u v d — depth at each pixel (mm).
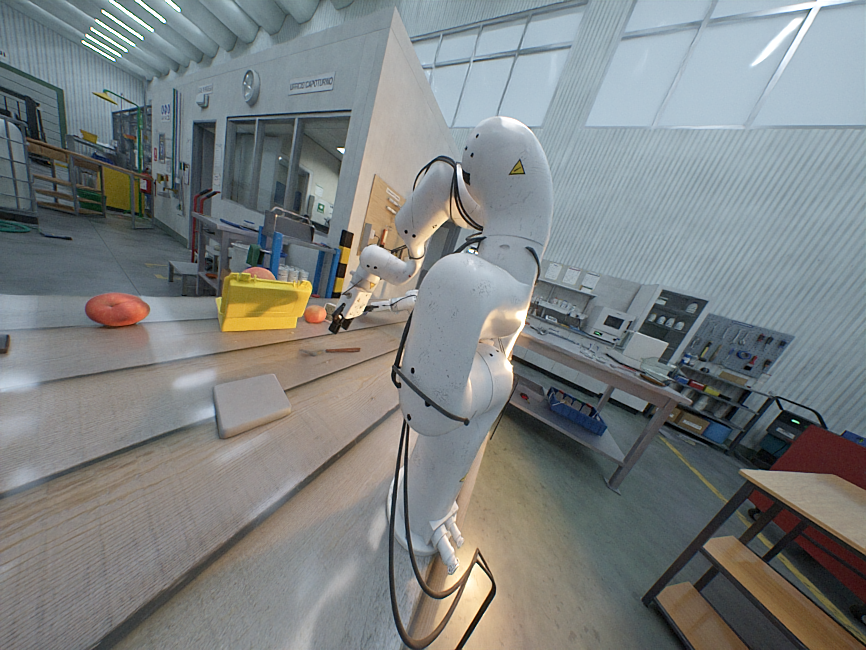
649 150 2866
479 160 220
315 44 1630
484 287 160
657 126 2831
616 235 3084
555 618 707
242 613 190
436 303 175
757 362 2522
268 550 230
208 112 2656
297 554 234
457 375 163
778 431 2325
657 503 1376
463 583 234
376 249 470
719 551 748
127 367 382
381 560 251
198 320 586
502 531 910
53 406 290
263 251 1190
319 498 289
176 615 179
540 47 3408
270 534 242
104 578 184
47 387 310
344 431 402
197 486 261
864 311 2182
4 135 2035
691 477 1804
